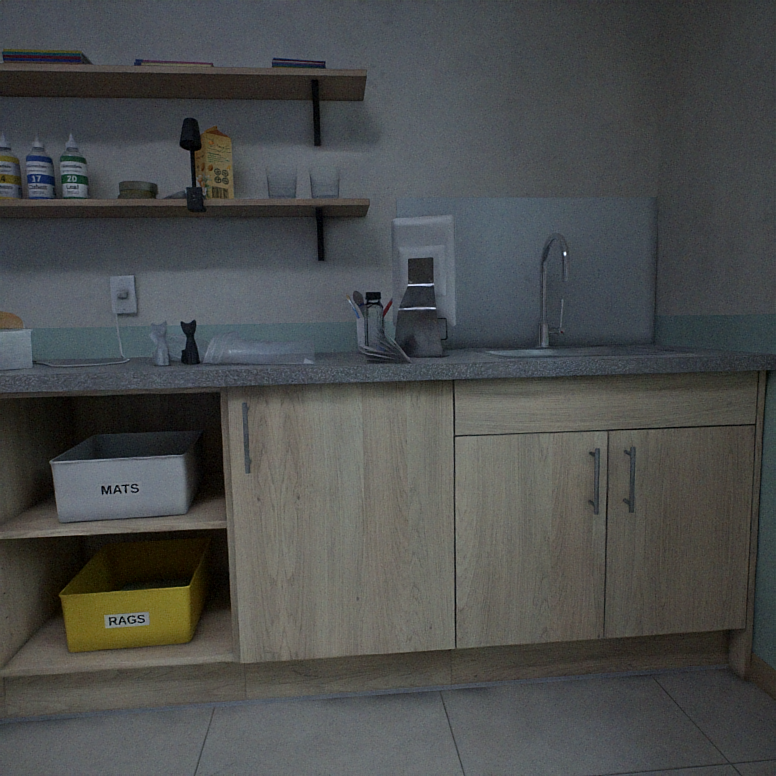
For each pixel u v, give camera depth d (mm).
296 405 1466
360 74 1738
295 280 1987
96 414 1952
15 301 1914
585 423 1540
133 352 1965
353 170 1966
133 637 1576
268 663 1600
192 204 1723
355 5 1910
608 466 1559
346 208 1826
